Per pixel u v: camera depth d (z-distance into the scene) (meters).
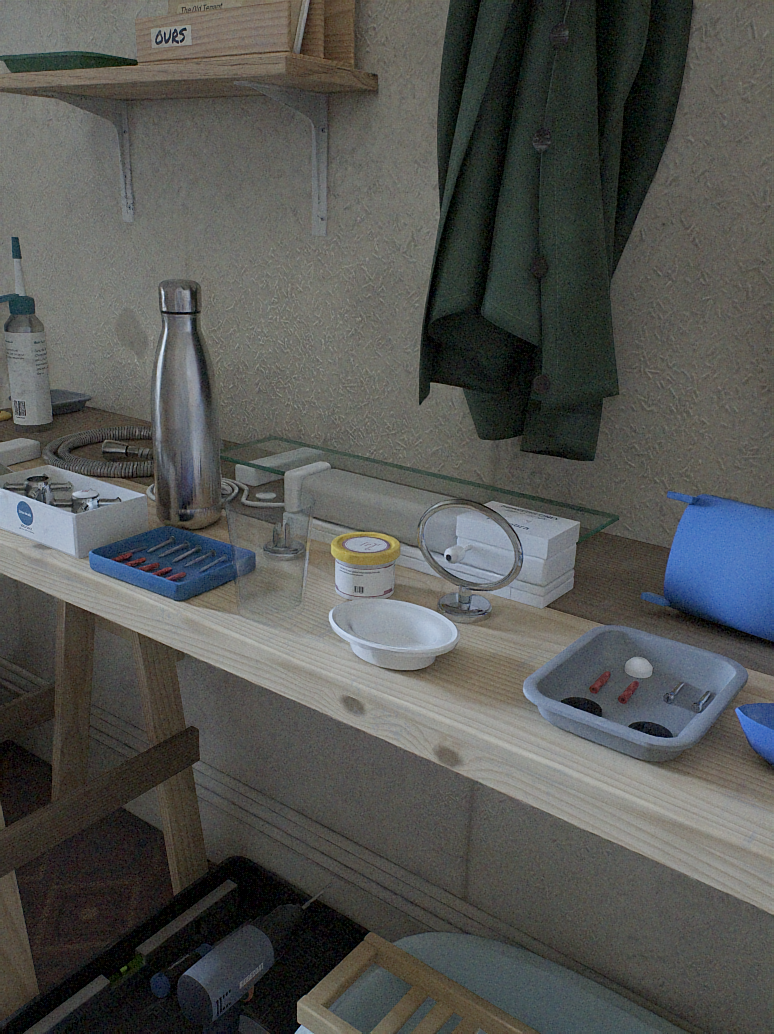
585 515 1.088
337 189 1.188
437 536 0.892
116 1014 1.374
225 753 1.618
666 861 0.575
